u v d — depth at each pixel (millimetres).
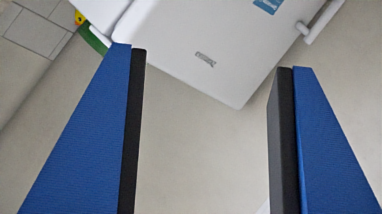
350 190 124
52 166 120
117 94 131
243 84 2739
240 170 2813
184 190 2885
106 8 2414
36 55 3175
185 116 2942
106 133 125
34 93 3239
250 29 2620
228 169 2832
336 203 122
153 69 3036
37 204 115
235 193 2803
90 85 131
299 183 127
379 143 2634
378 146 2633
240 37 2613
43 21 3111
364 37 2726
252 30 2627
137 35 2373
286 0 2641
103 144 124
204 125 2904
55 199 116
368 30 2725
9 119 3264
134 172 124
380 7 2724
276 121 136
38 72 3223
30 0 3031
